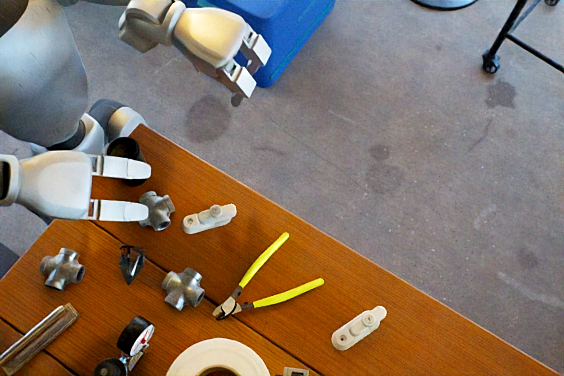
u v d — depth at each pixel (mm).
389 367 828
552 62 1953
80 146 1161
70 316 848
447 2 2320
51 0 889
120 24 742
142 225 900
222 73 703
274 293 874
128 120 1260
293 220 927
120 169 711
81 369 821
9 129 956
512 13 1915
